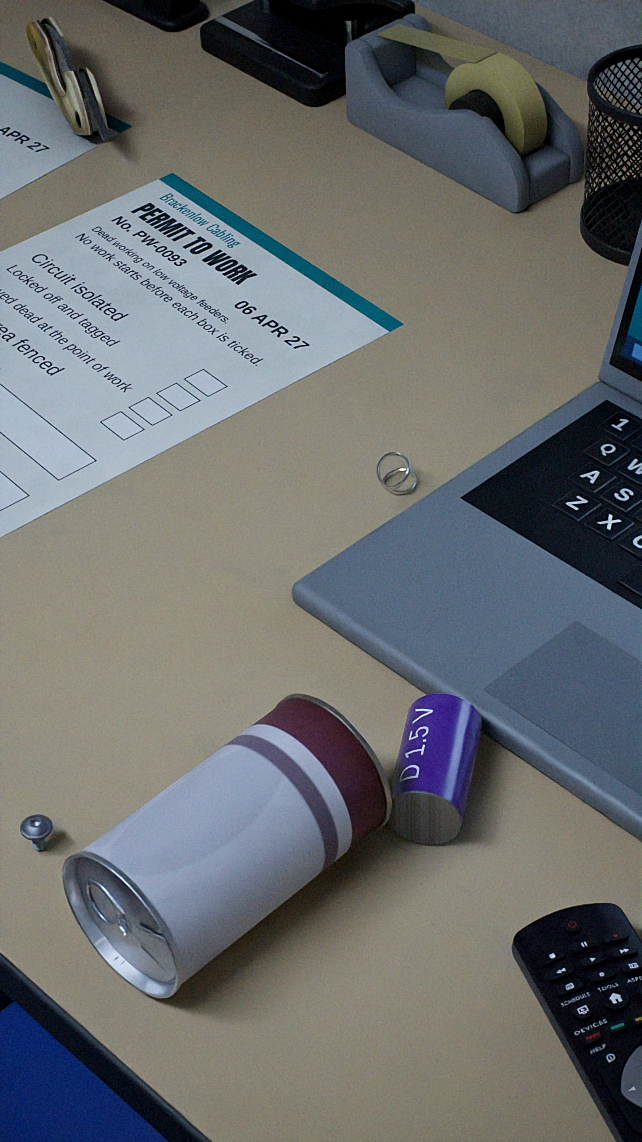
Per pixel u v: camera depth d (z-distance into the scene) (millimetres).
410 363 1251
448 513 1134
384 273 1315
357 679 1071
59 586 1125
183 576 1127
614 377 1202
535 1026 922
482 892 974
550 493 1143
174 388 1239
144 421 1219
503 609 1081
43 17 1549
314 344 1265
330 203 1370
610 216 1348
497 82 1341
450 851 991
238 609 1109
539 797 1013
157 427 1215
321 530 1150
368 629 1074
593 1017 899
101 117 1397
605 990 908
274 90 1469
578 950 921
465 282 1306
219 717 1055
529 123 1344
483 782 1020
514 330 1270
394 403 1225
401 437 1203
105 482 1183
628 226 1298
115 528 1156
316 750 947
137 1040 922
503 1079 903
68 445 1205
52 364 1258
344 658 1081
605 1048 889
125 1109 1250
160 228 1355
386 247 1334
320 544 1142
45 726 1054
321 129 1433
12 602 1117
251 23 1504
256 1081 906
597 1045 890
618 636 1066
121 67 1496
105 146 1425
